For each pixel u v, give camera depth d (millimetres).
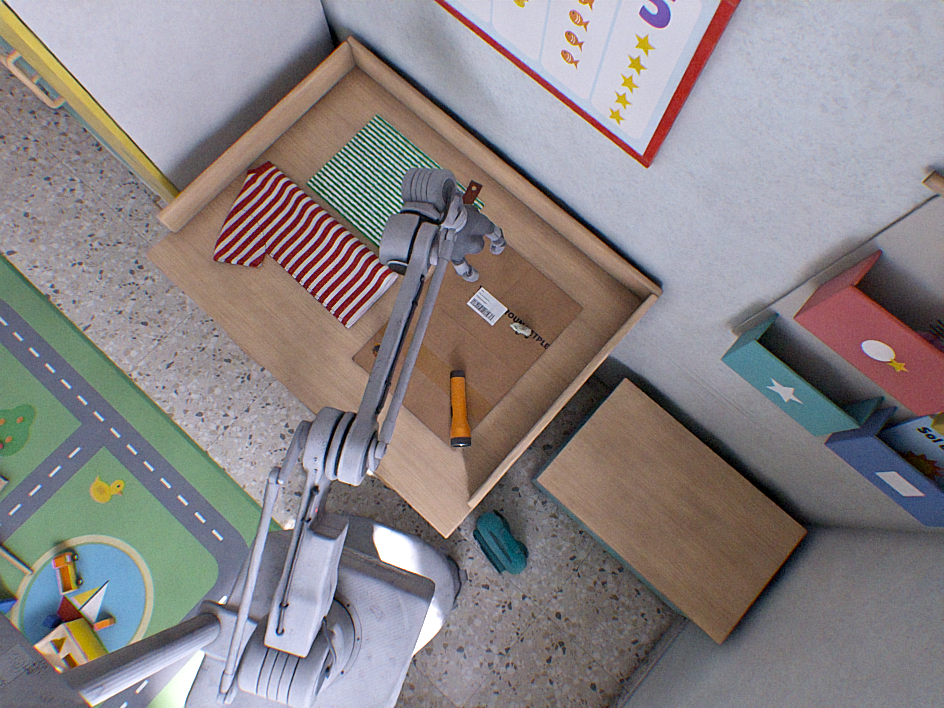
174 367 2321
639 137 1038
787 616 1612
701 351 1499
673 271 1309
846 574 1535
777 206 952
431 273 1448
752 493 1804
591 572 2172
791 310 1111
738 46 788
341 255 1442
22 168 2486
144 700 2086
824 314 934
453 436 1329
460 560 2180
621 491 1805
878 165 778
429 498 1343
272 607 978
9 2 974
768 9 724
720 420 1741
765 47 763
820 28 698
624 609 2148
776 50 756
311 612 971
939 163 721
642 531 1782
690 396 1761
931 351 838
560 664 2112
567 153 1251
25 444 2259
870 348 920
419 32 1300
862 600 1412
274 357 1407
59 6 1033
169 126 1376
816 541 1768
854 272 883
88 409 2285
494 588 2161
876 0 637
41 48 1057
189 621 1128
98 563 2175
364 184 1490
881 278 904
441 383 1391
